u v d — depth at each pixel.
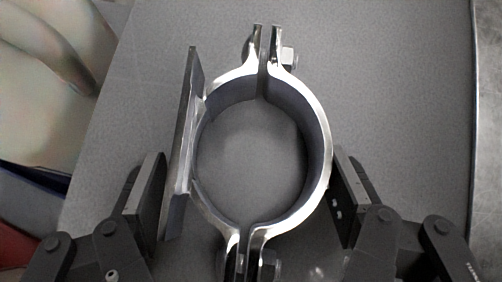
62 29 0.193
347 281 0.064
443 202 0.141
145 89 0.153
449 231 0.078
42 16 0.181
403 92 0.154
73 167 0.249
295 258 0.135
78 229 0.137
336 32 0.161
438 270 0.073
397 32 0.162
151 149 0.146
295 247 0.136
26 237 0.325
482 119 0.146
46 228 0.361
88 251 0.084
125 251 0.079
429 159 0.146
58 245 0.079
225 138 0.148
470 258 0.071
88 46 0.212
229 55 0.158
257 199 0.141
